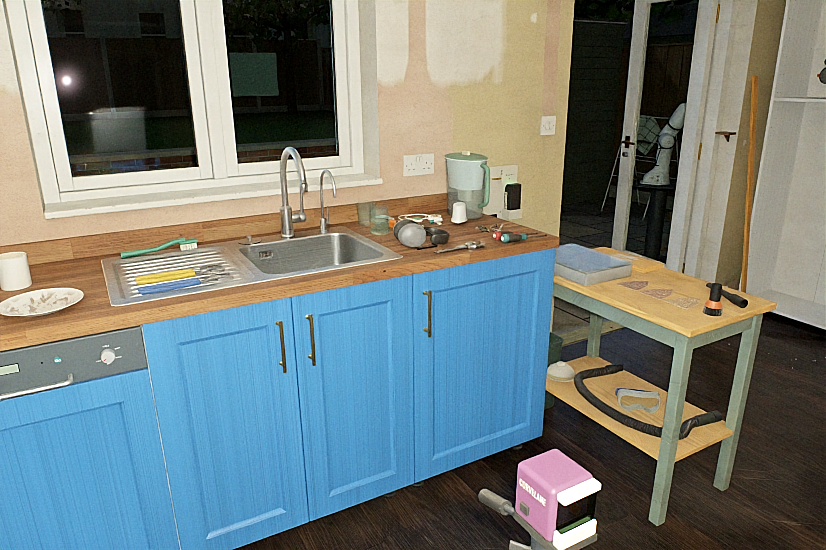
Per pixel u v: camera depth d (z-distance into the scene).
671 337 1.861
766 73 3.482
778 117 3.495
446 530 2.026
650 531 2.005
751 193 3.575
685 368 1.839
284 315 1.708
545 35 2.633
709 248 3.794
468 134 2.578
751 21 3.318
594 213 6.700
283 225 2.143
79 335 1.438
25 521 1.516
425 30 2.346
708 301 1.868
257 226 2.212
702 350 3.330
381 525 2.052
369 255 2.054
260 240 2.112
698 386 2.944
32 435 1.468
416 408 2.047
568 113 6.853
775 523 2.027
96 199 2.050
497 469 2.341
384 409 1.991
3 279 1.629
